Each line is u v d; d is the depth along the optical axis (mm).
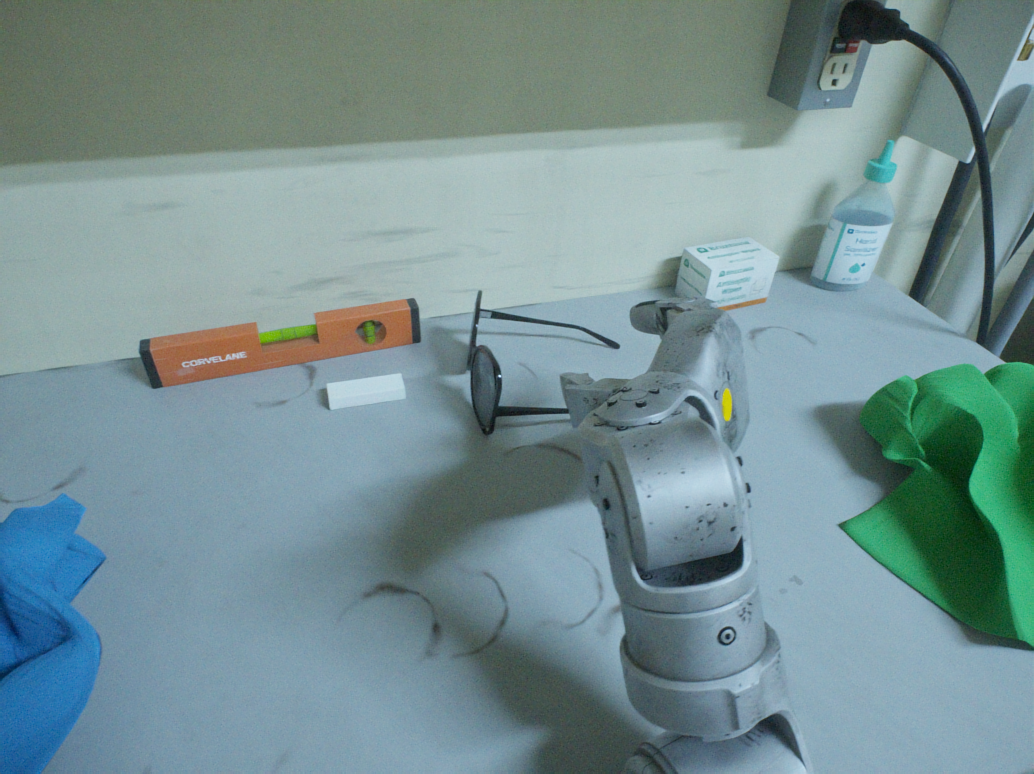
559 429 551
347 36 503
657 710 273
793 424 570
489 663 390
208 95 498
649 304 473
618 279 721
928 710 380
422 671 384
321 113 529
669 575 288
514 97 570
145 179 518
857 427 570
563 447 535
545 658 394
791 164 702
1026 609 409
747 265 680
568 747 355
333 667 384
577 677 386
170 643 390
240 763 342
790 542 470
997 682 395
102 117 485
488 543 457
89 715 357
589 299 715
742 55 612
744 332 678
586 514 481
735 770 273
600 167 634
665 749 285
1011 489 503
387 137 556
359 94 530
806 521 486
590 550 457
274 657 387
